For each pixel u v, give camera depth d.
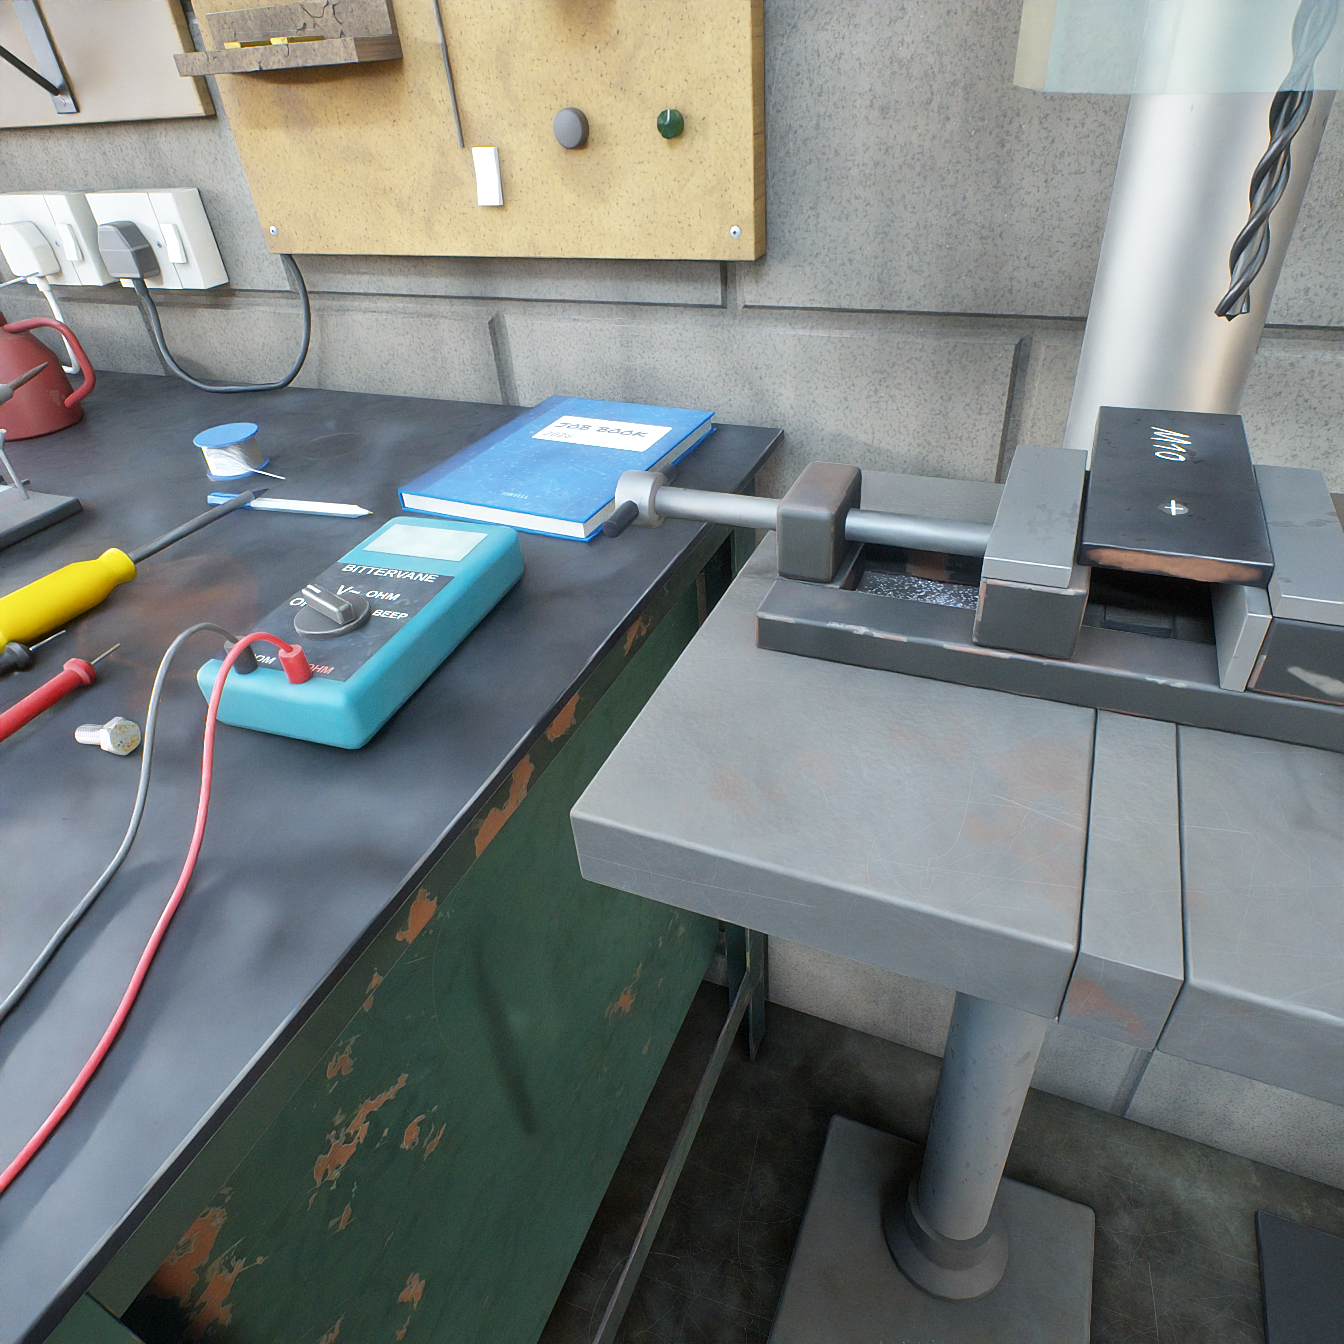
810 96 0.606
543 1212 0.740
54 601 0.530
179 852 0.381
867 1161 1.033
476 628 0.511
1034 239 0.602
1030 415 0.669
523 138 0.671
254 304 0.910
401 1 0.650
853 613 0.303
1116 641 0.280
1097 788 0.250
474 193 0.711
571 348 0.791
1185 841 0.233
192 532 0.617
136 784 0.419
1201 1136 1.052
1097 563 0.266
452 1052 0.556
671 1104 1.150
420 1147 0.541
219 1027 0.310
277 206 0.792
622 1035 0.841
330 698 0.408
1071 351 0.632
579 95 0.638
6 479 0.759
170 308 0.954
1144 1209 1.013
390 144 0.716
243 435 0.719
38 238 0.914
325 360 0.910
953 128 0.585
